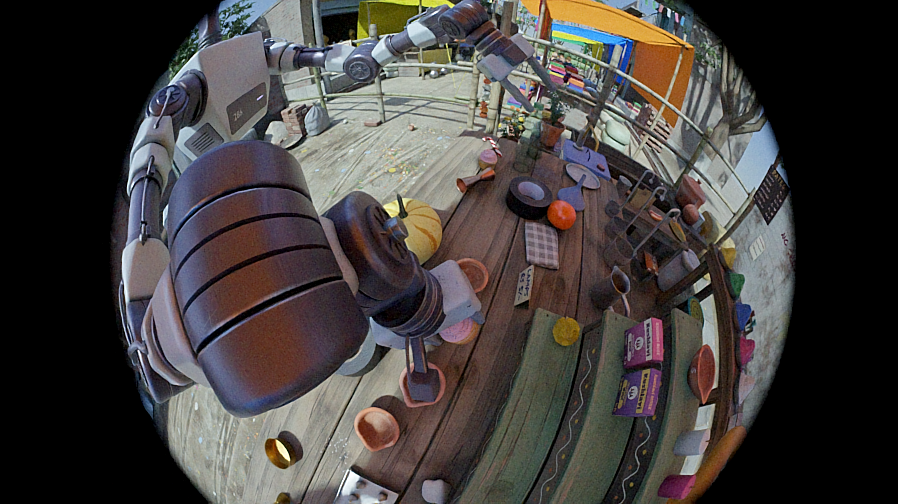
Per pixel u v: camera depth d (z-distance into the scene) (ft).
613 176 4.339
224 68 0.392
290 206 0.177
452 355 1.235
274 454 0.669
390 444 0.838
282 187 0.178
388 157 6.831
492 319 1.367
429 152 7.033
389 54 1.108
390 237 0.409
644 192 3.275
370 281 0.349
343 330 0.180
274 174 0.165
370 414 0.960
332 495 0.618
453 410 1.054
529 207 1.735
